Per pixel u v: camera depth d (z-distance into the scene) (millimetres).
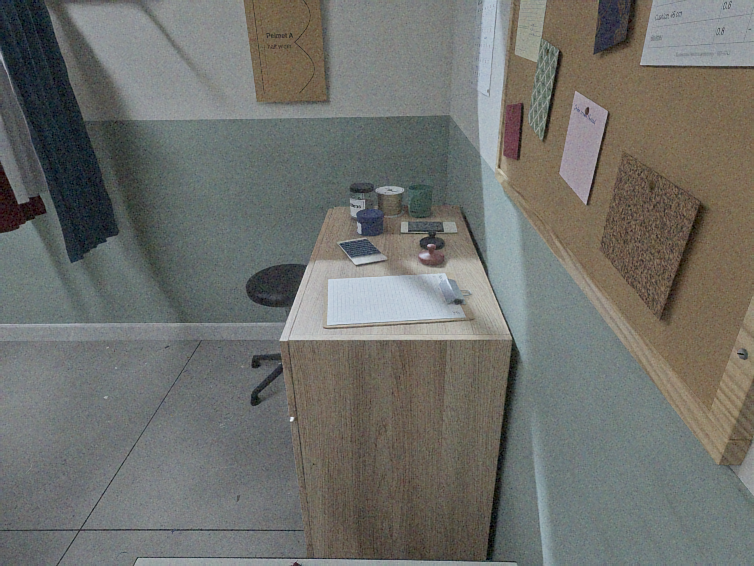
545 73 734
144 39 2000
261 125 2137
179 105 2110
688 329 395
